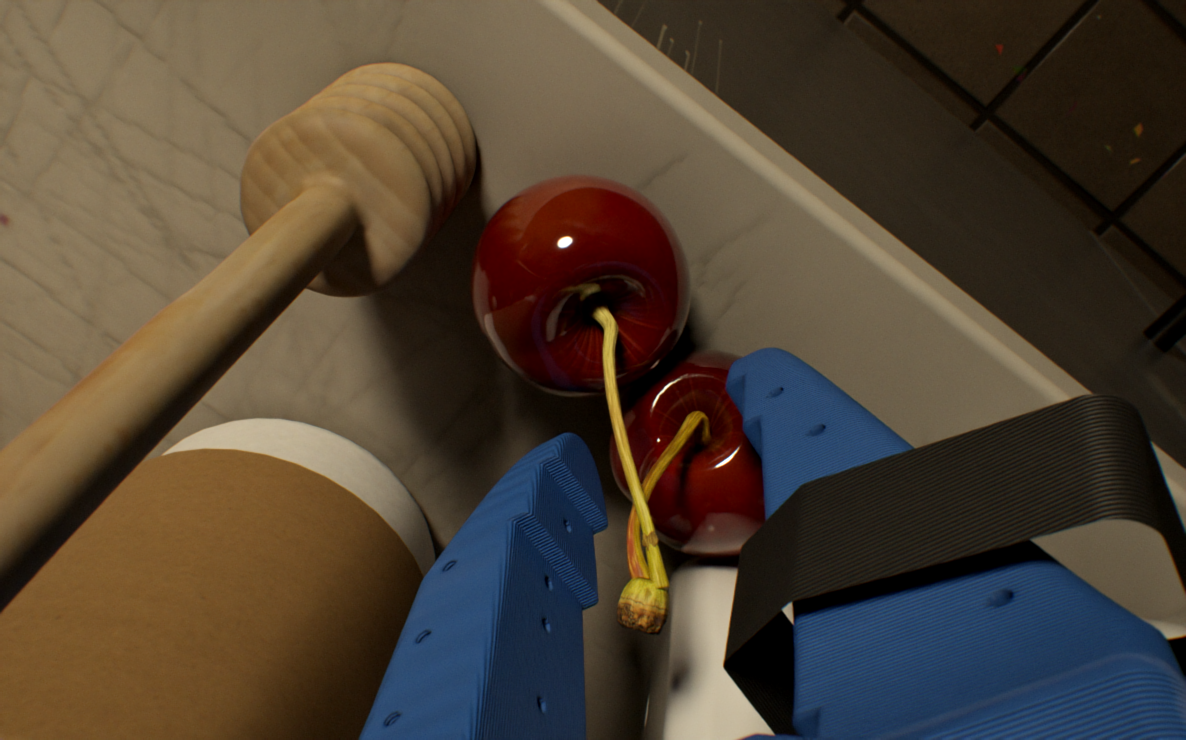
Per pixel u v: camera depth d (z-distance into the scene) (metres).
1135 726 0.053
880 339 0.146
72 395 0.075
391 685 0.103
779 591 0.080
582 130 0.138
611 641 0.173
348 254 0.120
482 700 0.094
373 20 0.135
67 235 0.153
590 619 0.171
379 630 0.131
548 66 0.136
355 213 0.117
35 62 0.142
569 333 0.126
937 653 0.069
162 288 0.154
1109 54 1.002
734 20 0.510
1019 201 0.707
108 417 0.074
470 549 0.115
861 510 0.080
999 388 0.147
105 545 0.121
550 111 0.138
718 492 0.128
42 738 0.092
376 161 0.116
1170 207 1.055
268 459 0.143
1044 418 0.076
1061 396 0.148
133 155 0.146
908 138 0.590
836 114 0.495
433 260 0.148
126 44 0.140
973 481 0.076
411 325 0.153
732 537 0.132
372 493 0.151
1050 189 1.062
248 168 0.118
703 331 0.148
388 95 0.126
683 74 0.144
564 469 0.125
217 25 0.138
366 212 0.118
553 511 0.121
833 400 0.102
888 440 0.093
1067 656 0.061
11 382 0.164
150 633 0.108
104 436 0.073
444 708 0.095
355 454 0.156
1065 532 0.156
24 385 0.164
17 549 0.063
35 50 0.142
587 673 0.176
